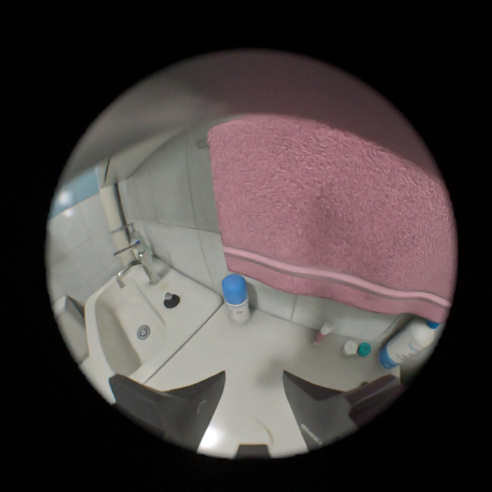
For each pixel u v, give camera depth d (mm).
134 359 232
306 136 60
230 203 116
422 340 55
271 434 70
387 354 108
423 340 53
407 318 109
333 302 184
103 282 588
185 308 291
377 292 79
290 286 124
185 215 264
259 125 68
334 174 66
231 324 258
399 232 54
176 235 322
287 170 79
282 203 93
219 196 117
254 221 114
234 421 92
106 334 212
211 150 96
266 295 253
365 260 80
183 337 226
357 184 61
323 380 137
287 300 232
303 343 208
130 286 430
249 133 75
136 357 242
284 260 115
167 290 341
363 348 152
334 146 56
